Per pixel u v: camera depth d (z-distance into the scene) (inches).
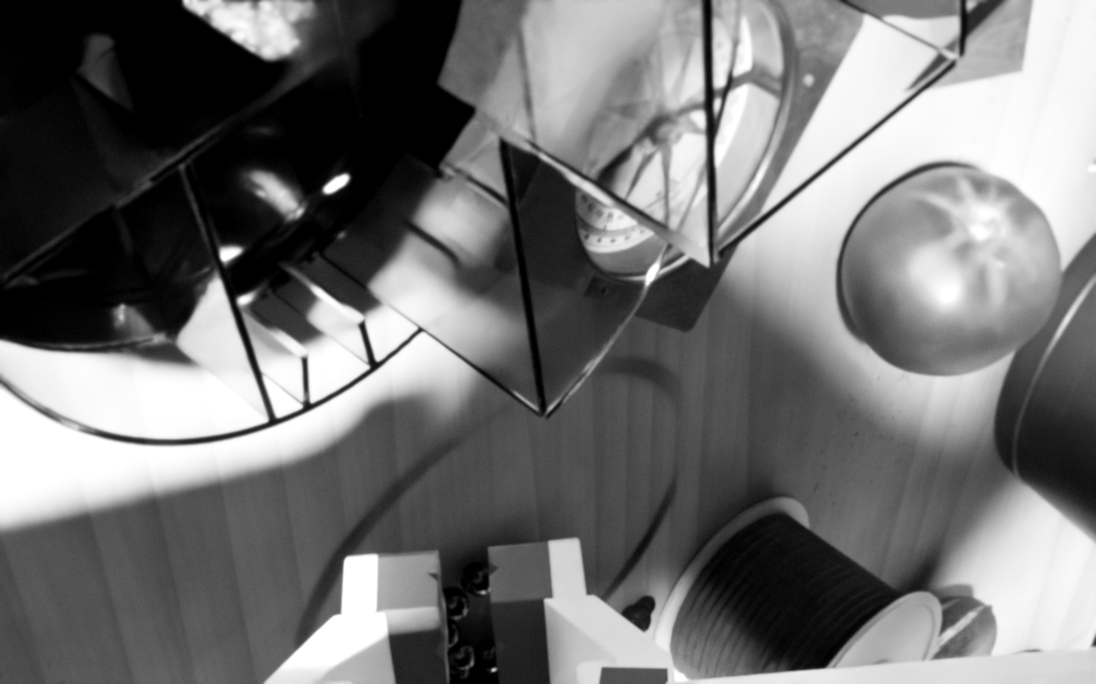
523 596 10.03
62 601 14.59
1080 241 25.41
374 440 16.32
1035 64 21.23
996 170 22.16
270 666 17.26
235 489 15.32
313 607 17.16
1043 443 26.12
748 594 22.30
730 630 22.42
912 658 23.32
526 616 10.08
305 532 16.39
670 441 20.30
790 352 21.10
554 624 10.00
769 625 22.11
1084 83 22.48
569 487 19.30
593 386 18.44
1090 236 25.56
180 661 16.20
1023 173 22.76
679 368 19.48
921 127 20.16
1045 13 20.66
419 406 16.50
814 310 20.91
